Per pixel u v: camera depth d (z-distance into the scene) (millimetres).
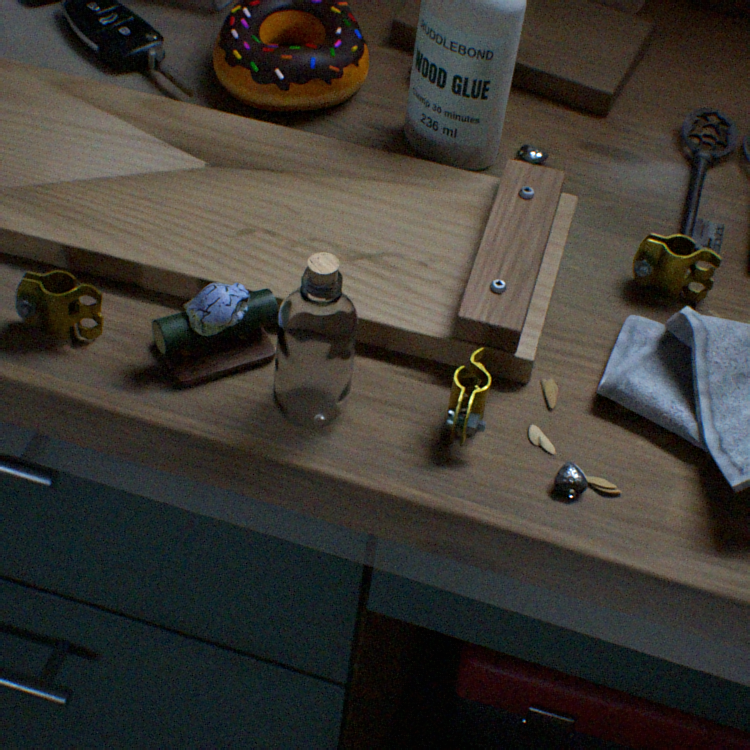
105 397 874
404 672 1496
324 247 938
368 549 986
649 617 852
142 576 1065
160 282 923
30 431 995
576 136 1055
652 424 896
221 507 991
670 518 854
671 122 1072
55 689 1117
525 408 896
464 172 993
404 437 874
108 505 1023
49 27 1080
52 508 1043
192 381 881
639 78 1101
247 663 1098
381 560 979
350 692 1120
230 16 1044
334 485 856
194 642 1100
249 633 1073
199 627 1086
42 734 1245
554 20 1104
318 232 946
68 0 1086
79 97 1006
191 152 982
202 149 985
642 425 895
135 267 920
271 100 1021
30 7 1091
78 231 929
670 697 985
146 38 1054
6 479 1036
